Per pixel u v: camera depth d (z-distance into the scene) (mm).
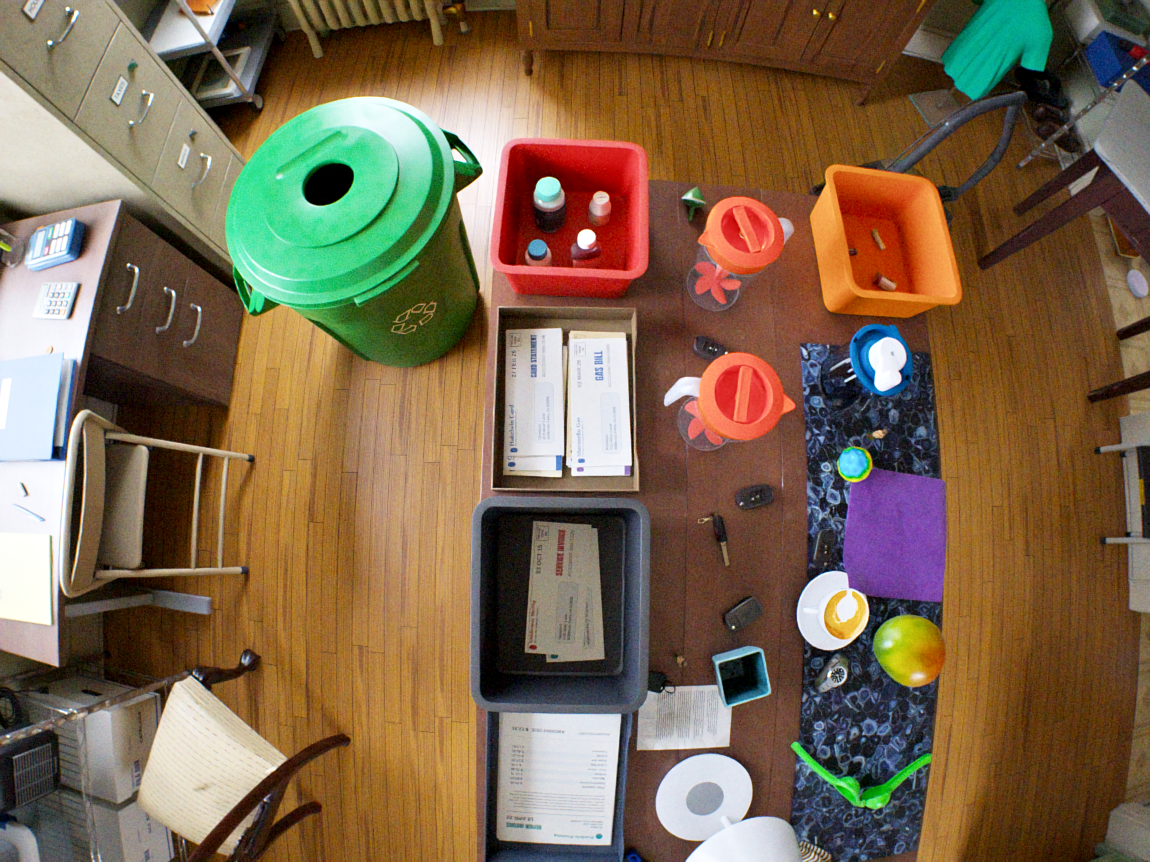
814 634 948
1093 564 1707
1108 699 1614
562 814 902
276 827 1369
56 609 964
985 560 1718
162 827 1372
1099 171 1272
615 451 999
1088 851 1502
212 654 1666
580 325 1049
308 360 1829
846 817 896
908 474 1003
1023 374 1830
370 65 2040
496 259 915
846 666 910
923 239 998
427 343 1644
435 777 1612
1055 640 1663
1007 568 1712
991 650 1664
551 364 1023
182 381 1502
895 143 1989
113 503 1310
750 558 986
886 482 1000
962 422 1798
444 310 1538
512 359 1025
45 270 1098
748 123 1987
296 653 1673
